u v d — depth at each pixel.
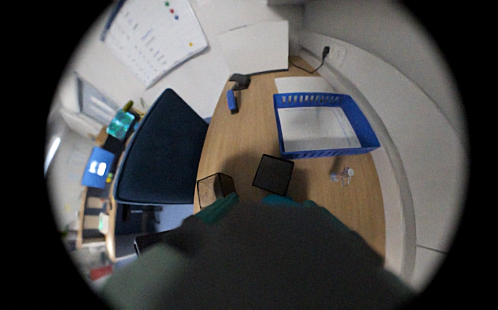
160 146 0.228
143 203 0.159
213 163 0.325
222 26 0.392
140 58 0.366
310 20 0.277
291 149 0.283
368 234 0.144
